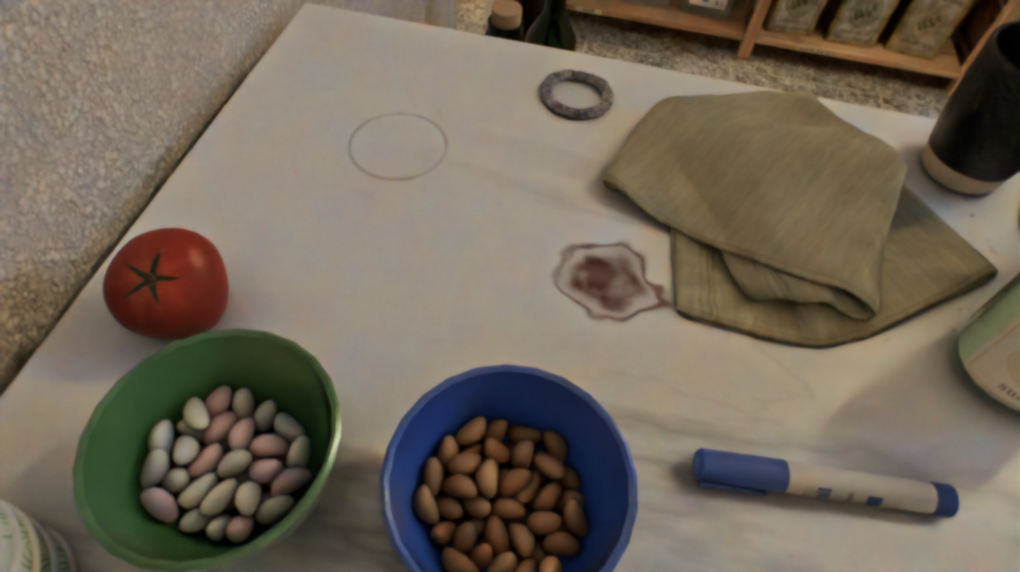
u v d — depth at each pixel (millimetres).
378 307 408
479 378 325
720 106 512
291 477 317
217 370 341
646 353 399
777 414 379
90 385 368
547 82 537
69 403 361
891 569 331
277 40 565
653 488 350
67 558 311
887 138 530
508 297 418
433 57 562
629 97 544
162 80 472
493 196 469
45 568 288
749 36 2051
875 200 434
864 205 435
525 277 428
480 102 530
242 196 457
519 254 439
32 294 399
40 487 334
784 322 412
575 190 477
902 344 412
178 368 329
